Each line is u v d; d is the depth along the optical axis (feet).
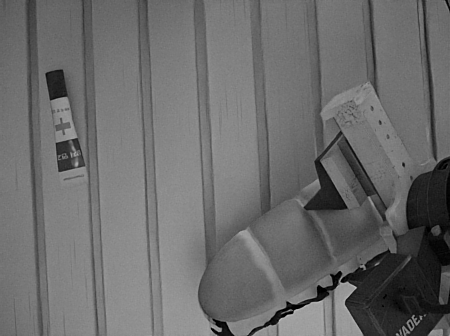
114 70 2.200
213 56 2.202
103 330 2.215
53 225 2.185
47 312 2.216
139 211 2.187
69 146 2.157
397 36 2.205
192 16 2.206
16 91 2.198
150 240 2.224
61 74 2.148
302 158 2.193
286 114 2.197
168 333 2.176
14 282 2.180
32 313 2.177
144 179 2.192
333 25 2.206
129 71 2.200
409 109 2.198
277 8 2.207
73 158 2.166
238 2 2.207
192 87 2.199
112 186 2.189
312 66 2.241
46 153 2.192
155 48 2.202
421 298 1.297
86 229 2.185
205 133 2.234
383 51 2.203
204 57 2.241
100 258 2.222
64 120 2.143
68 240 2.184
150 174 2.230
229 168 2.192
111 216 2.187
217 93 2.199
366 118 1.528
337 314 2.179
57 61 2.201
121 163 2.191
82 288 2.180
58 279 2.180
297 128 2.196
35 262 2.184
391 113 2.198
